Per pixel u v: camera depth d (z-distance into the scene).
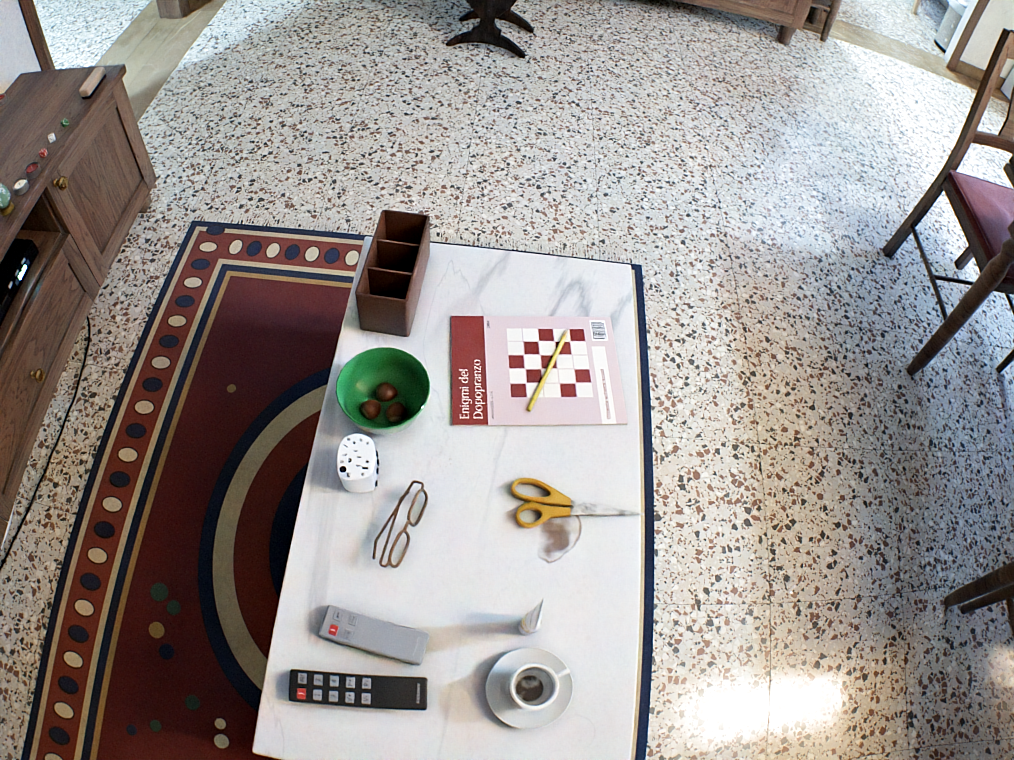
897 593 1.240
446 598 0.854
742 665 1.176
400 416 0.992
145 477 1.388
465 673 0.793
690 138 2.150
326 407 1.021
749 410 1.541
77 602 1.197
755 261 1.829
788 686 1.136
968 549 1.283
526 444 0.994
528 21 2.565
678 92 2.312
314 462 0.966
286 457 1.438
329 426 1.002
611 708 0.763
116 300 1.683
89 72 1.499
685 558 1.325
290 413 1.503
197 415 1.488
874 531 1.340
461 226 1.865
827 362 1.628
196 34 2.497
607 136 2.129
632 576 0.874
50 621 1.160
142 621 1.193
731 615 1.244
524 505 0.923
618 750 0.726
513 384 1.049
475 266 1.195
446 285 1.168
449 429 1.006
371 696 0.750
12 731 0.992
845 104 2.387
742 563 1.313
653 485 1.421
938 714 1.043
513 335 1.104
